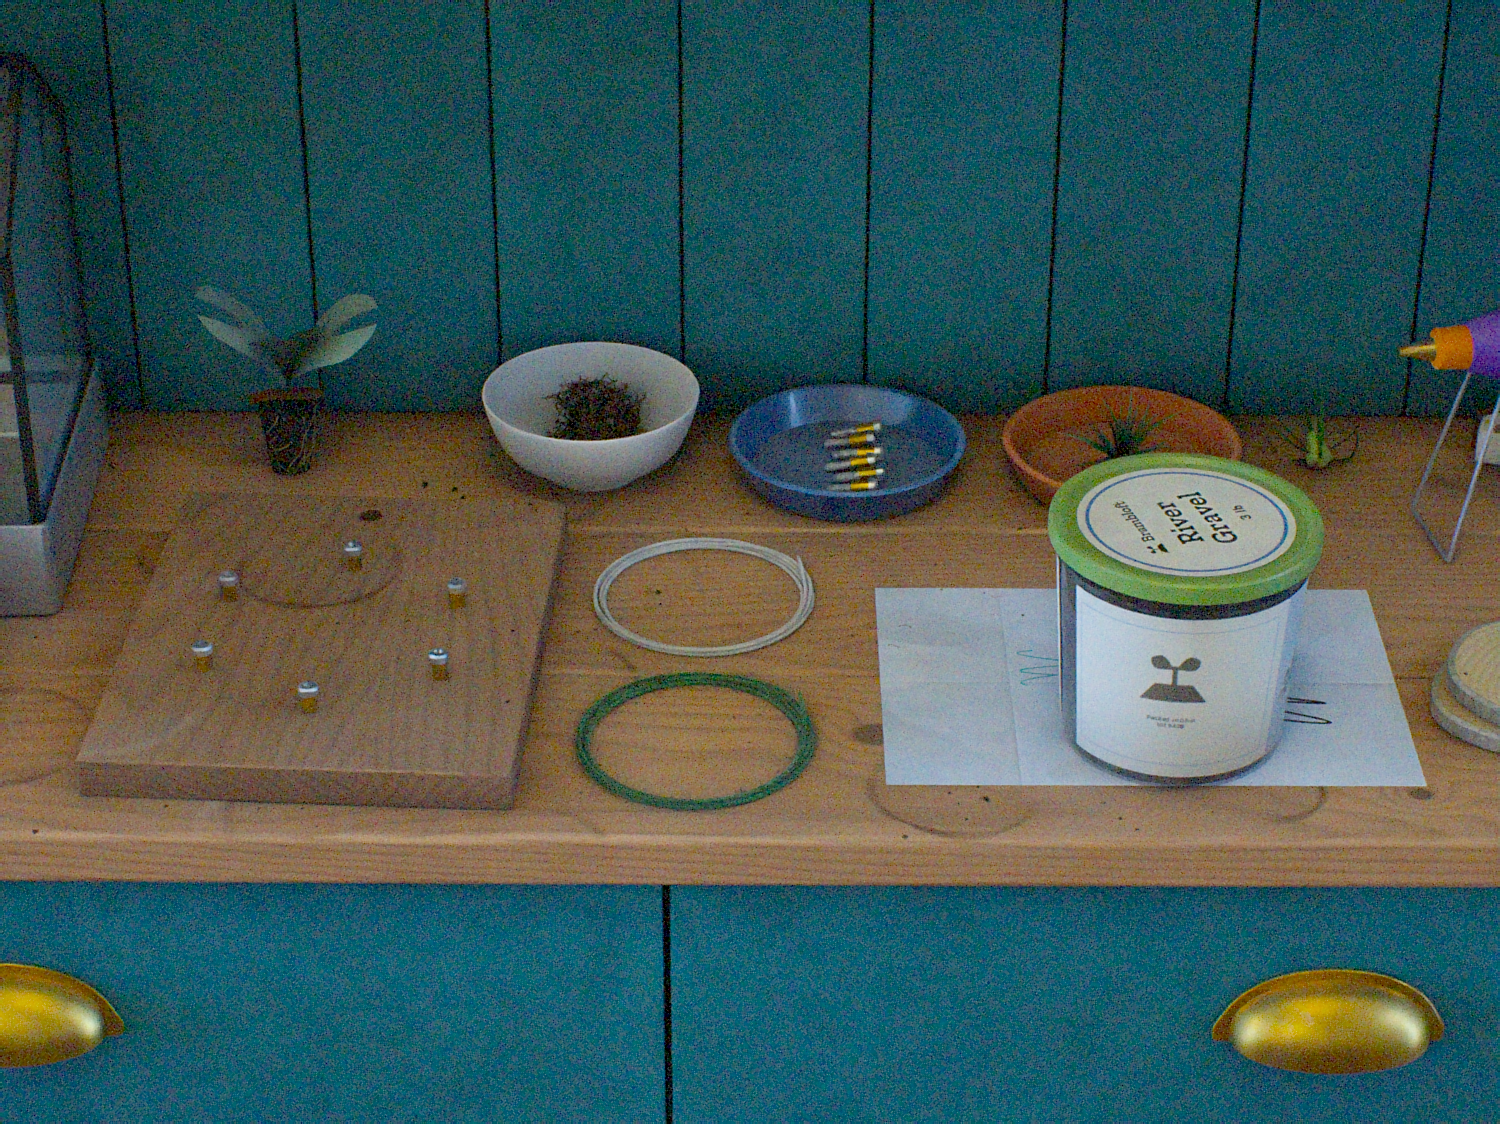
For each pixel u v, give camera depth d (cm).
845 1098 149.0
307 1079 148.6
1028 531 163.5
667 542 161.6
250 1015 146.7
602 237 168.7
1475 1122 149.6
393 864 141.1
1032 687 150.7
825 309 170.7
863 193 167.4
